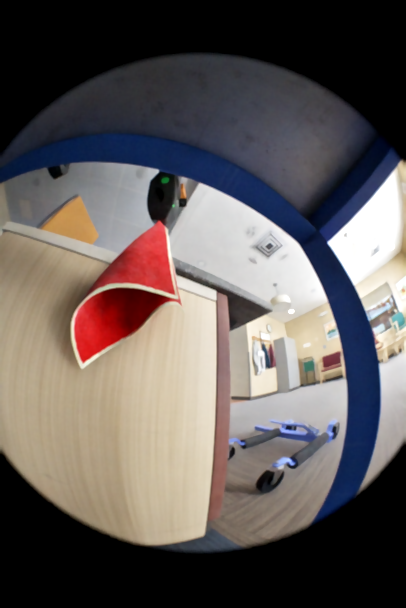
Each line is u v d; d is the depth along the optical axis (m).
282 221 0.129
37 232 0.153
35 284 0.139
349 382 0.064
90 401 0.134
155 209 0.258
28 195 0.789
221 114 0.053
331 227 0.115
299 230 0.134
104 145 0.056
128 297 0.221
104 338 0.178
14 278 0.106
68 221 0.296
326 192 0.100
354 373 0.062
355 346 0.070
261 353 3.556
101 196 1.527
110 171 1.209
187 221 2.083
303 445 0.425
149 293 0.209
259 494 0.153
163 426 0.170
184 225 2.149
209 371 0.260
